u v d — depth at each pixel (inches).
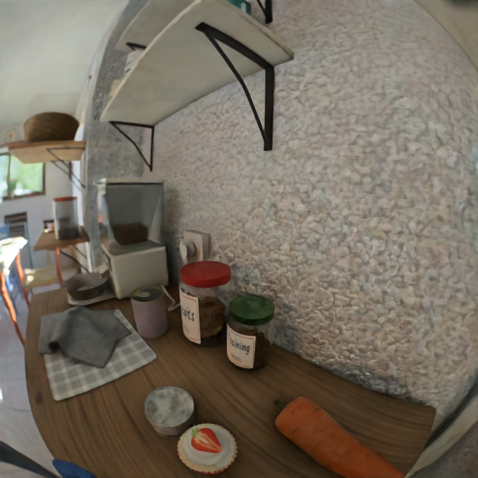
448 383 6.22
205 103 17.78
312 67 10.26
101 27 25.89
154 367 12.19
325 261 12.26
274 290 15.41
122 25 18.83
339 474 4.69
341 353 11.96
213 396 10.44
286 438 7.62
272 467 5.92
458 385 5.45
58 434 4.37
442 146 6.46
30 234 79.79
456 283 6.81
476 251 5.82
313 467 5.58
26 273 49.18
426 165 7.36
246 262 17.05
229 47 9.91
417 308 8.47
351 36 7.74
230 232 17.90
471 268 6.08
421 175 7.66
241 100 14.75
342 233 11.25
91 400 8.17
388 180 9.00
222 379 11.85
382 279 9.85
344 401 9.54
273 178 14.07
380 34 6.33
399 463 3.40
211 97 17.08
